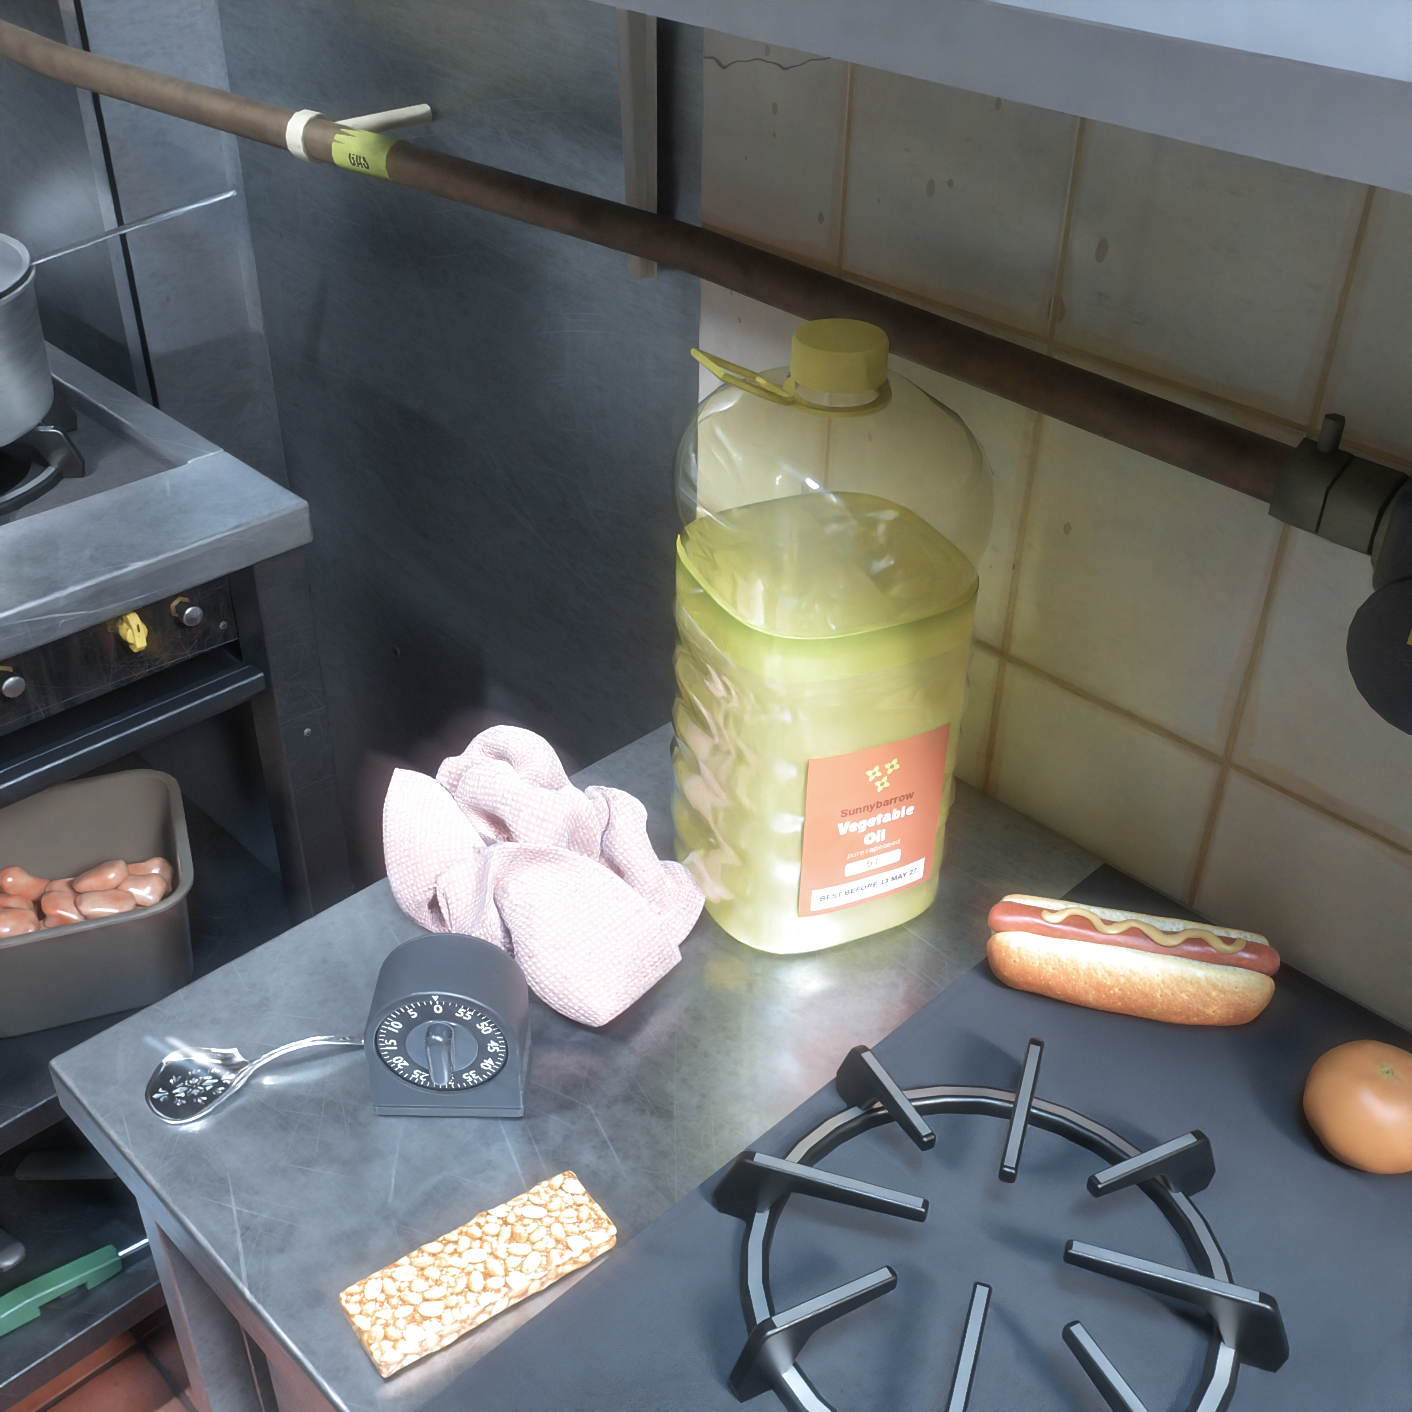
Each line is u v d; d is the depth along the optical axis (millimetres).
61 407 1321
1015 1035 834
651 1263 715
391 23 1168
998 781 1019
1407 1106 736
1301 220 731
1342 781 834
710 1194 746
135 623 1164
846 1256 719
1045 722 969
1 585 1087
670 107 996
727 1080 808
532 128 1100
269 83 1319
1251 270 758
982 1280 710
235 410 1533
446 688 1511
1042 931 838
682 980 867
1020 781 1005
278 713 1279
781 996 858
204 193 1417
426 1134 776
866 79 877
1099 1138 766
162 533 1152
